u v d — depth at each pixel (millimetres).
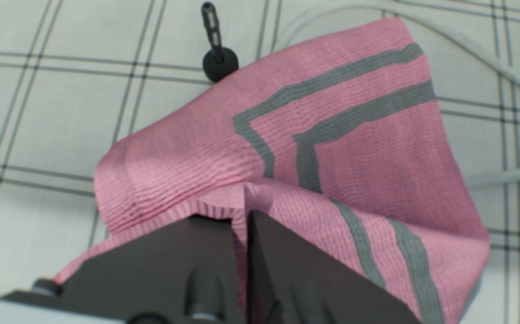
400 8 189
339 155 143
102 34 195
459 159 172
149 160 128
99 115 182
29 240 166
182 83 185
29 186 173
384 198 152
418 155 151
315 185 145
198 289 77
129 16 197
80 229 167
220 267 83
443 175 151
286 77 135
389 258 129
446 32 186
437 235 135
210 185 123
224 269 83
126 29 195
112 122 181
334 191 148
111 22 197
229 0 198
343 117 137
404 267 128
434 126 149
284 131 129
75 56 192
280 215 130
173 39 192
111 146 170
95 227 167
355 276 93
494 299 154
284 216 130
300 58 139
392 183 152
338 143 140
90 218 168
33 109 184
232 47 190
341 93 135
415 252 129
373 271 129
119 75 188
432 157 151
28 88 187
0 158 177
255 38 191
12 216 169
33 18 199
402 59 141
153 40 193
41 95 186
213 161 121
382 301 84
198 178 122
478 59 186
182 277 76
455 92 181
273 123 128
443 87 182
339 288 86
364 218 132
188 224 102
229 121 129
